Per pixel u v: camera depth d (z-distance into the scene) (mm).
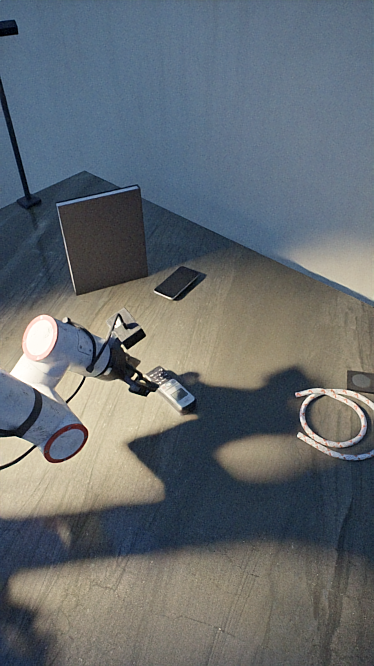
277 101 1434
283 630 852
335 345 1311
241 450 1095
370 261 1497
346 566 923
